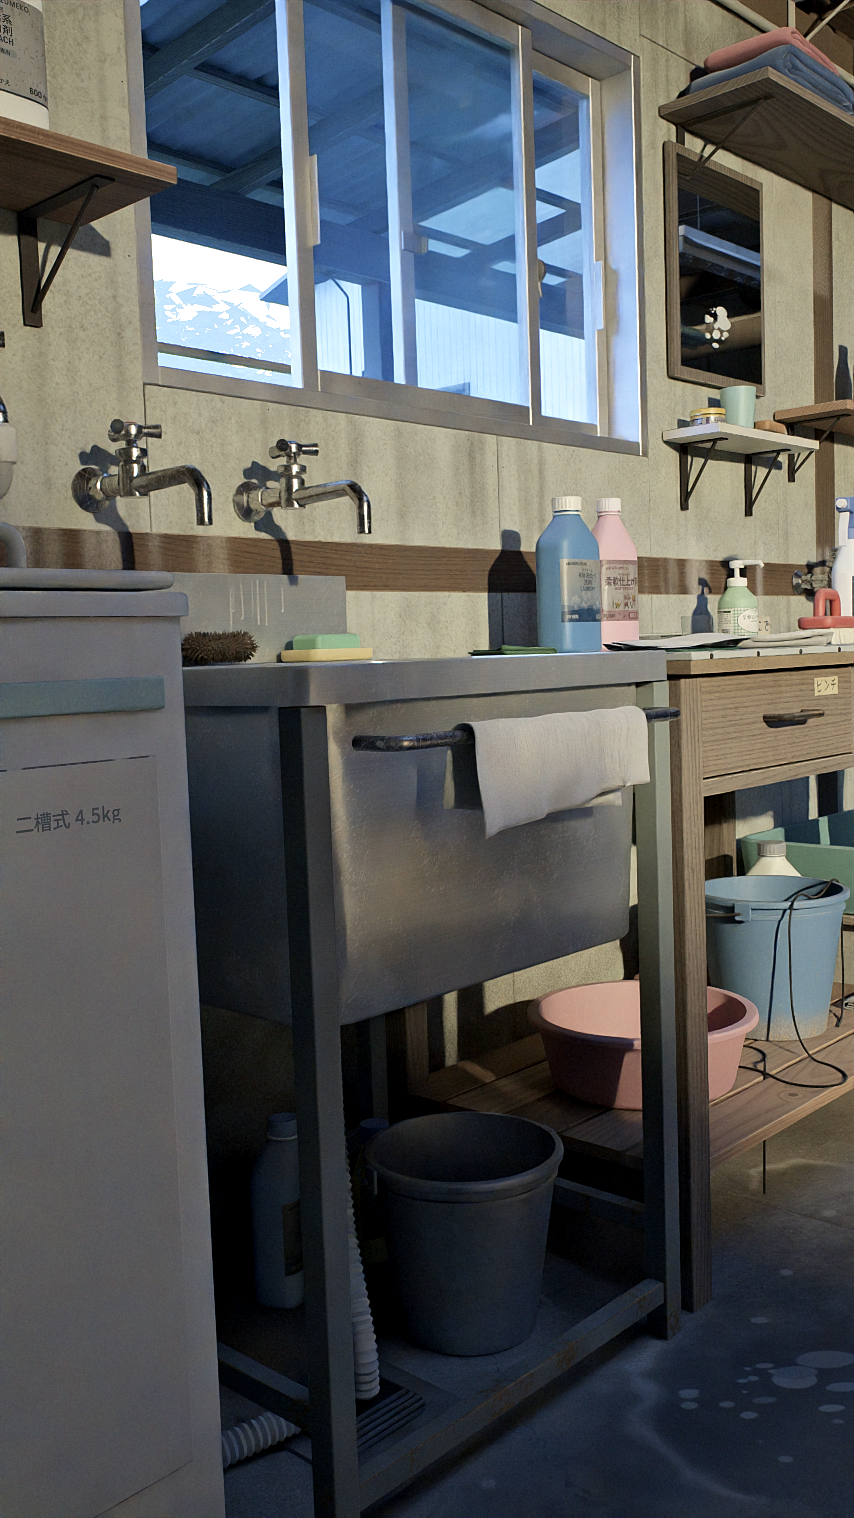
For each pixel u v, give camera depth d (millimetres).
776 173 2718
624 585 2089
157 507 1636
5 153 1310
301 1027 1132
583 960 2316
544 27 2174
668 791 1507
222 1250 1743
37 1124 950
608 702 1436
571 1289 1676
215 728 1201
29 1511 955
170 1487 1050
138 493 1492
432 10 2026
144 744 1010
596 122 2380
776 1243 1783
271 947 1185
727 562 2622
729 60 2389
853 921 2471
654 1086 1526
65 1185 968
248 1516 1255
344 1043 1899
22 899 935
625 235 2379
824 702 1807
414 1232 1508
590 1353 1523
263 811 1169
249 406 1736
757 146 2563
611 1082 1792
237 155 4100
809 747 1779
